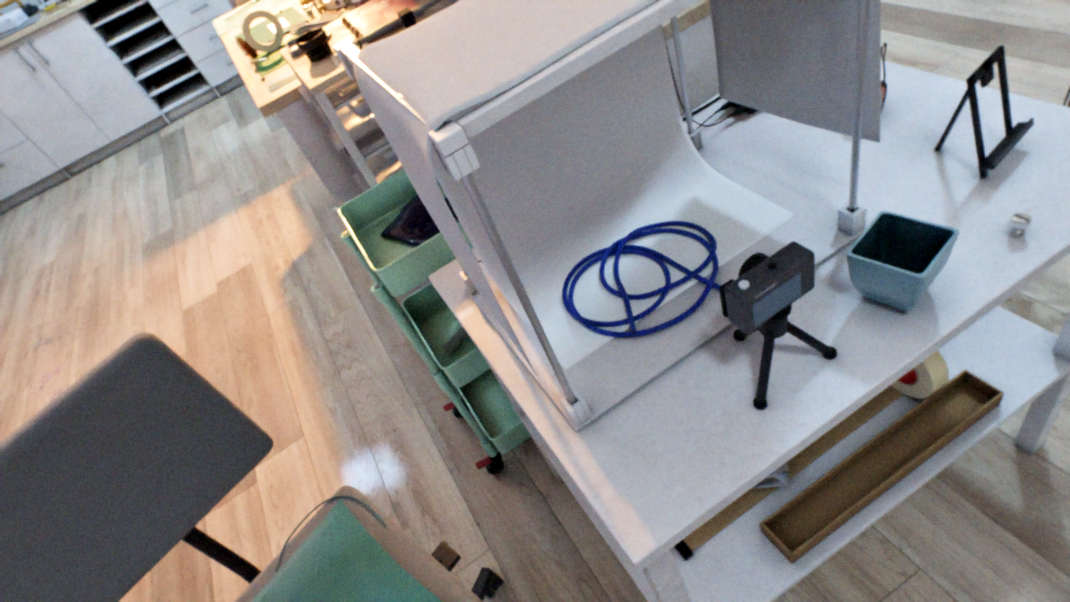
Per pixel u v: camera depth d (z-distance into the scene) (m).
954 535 1.252
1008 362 1.128
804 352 0.776
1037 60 2.111
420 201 1.360
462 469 1.740
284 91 1.620
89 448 0.867
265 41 1.979
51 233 3.980
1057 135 0.882
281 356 2.355
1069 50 2.094
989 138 0.919
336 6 2.000
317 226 2.943
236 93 4.725
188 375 0.936
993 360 1.139
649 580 0.781
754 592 1.007
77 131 4.461
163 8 4.322
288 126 1.657
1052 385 1.158
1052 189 0.823
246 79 1.796
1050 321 1.486
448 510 1.665
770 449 0.706
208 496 1.001
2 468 0.806
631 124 1.017
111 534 0.915
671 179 1.058
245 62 1.919
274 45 1.895
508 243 1.011
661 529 0.684
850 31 0.729
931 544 1.254
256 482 1.959
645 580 1.073
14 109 4.238
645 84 0.992
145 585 1.826
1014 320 1.178
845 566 1.276
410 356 2.123
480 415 1.743
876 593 1.228
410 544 1.035
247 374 2.347
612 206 1.045
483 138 0.911
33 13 4.333
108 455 0.886
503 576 1.493
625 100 0.990
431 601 0.933
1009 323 1.177
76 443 0.855
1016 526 1.230
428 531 1.642
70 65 4.252
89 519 0.890
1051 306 1.511
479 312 1.023
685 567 1.066
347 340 2.291
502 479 1.676
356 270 2.586
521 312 0.978
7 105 4.211
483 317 1.011
